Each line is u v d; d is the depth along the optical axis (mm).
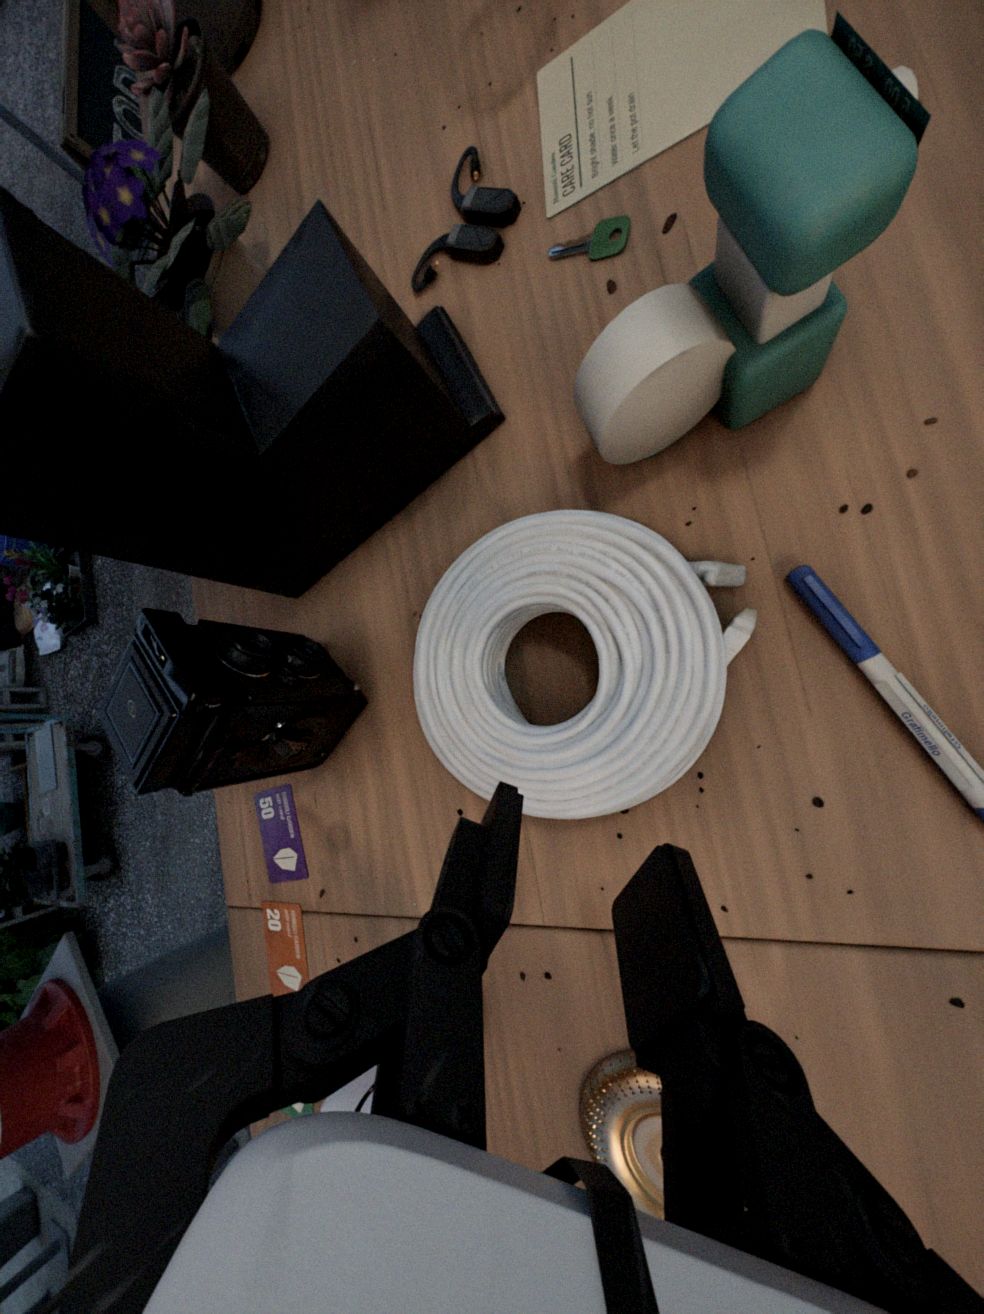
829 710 207
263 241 417
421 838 321
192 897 2039
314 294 218
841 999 203
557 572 217
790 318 172
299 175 394
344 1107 228
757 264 150
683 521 239
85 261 195
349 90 365
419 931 75
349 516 315
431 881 316
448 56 317
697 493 236
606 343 192
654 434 223
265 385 236
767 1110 66
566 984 267
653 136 247
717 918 229
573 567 213
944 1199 185
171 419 202
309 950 375
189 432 211
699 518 235
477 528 301
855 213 127
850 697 204
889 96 123
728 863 227
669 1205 72
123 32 335
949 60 189
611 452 224
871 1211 63
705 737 205
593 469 263
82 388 177
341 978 70
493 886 84
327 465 264
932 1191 187
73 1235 2575
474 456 303
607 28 260
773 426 219
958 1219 183
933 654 190
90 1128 553
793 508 215
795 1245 54
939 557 189
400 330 229
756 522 223
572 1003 265
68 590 2467
